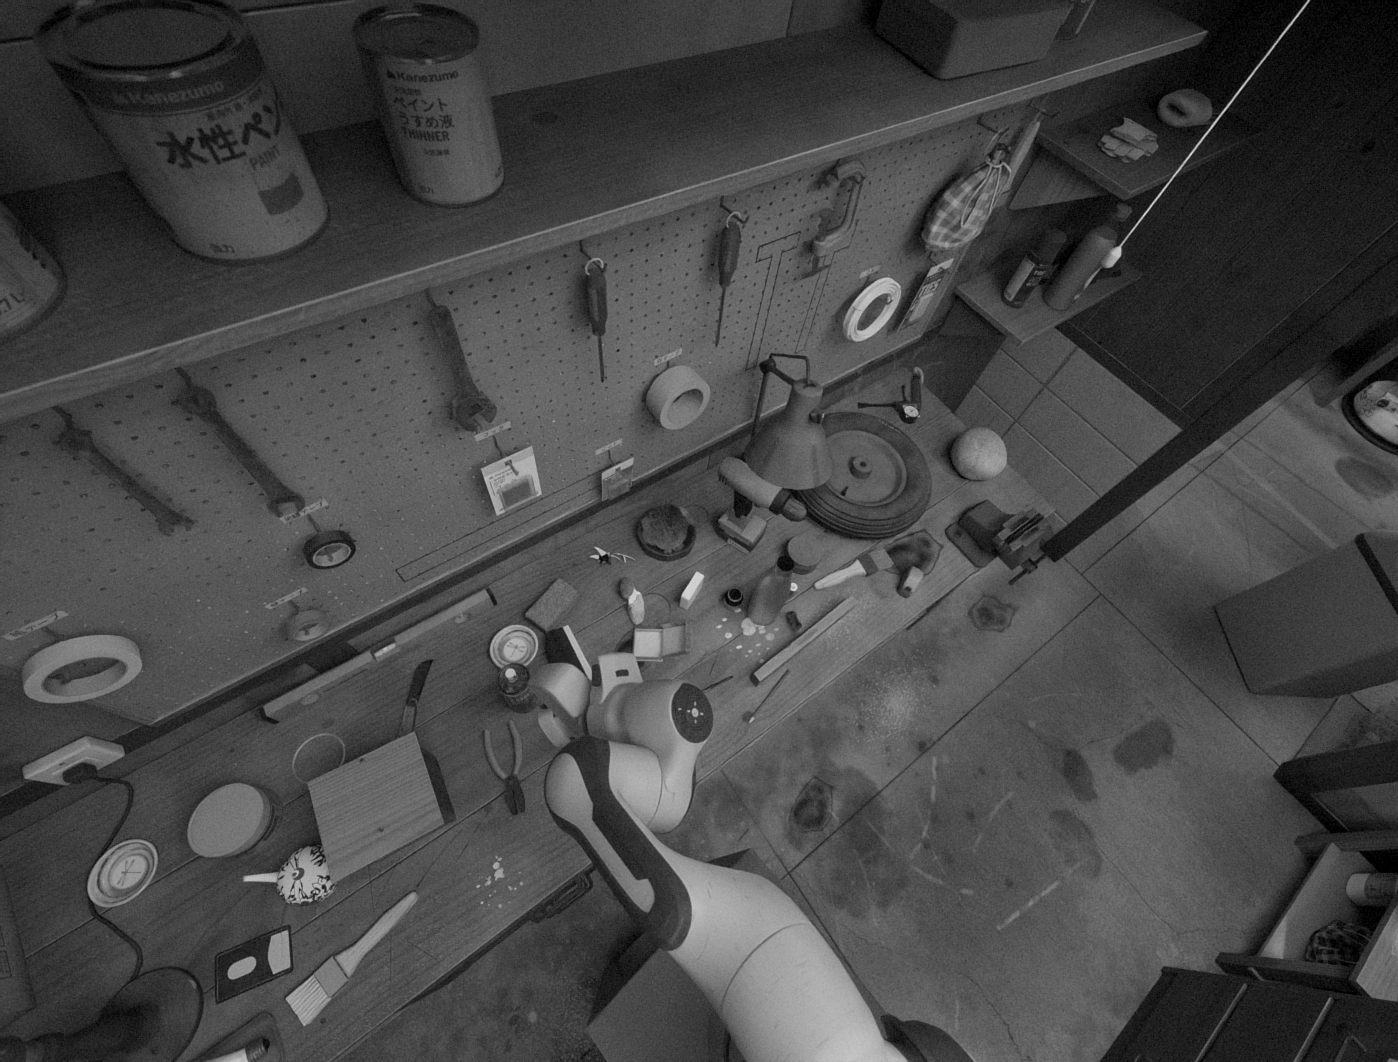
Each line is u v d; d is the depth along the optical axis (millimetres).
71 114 465
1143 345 1918
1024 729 2200
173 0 402
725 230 882
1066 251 1733
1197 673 2398
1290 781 2169
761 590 1262
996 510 1543
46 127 462
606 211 550
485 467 944
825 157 663
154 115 373
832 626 1408
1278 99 1437
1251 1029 1471
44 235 455
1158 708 2303
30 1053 728
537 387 938
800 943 525
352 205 513
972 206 1159
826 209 991
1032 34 776
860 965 1781
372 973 998
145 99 365
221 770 1119
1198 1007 1635
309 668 1198
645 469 1329
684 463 1494
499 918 1055
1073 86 1272
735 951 527
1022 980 1809
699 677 1311
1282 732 2312
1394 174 1344
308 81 534
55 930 979
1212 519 2813
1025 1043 1732
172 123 379
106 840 1047
